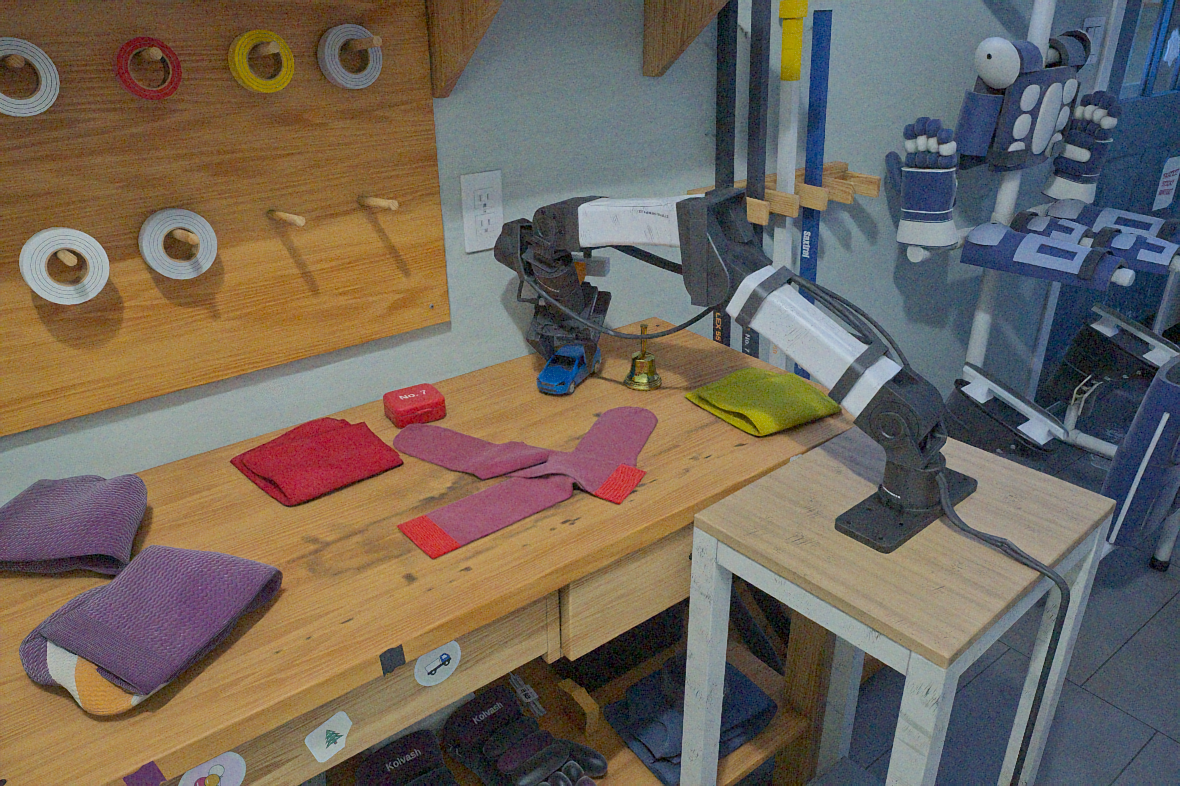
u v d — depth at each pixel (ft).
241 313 3.682
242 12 3.302
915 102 6.256
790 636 4.870
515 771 4.289
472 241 4.331
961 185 7.011
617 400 4.274
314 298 3.861
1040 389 7.640
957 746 5.656
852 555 3.046
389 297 4.088
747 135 5.308
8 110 2.782
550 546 3.197
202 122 3.343
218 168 3.434
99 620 2.610
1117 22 7.630
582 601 3.295
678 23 4.355
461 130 4.111
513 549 3.182
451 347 4.486
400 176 3.920
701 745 3.674
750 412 3.948
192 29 3.218
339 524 3.331
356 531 3.289
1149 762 5.534
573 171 4.592
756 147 5.141
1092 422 9.614
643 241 3.568
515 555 3.149
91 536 2.965
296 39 3.454
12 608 2.901
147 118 3.224
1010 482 3.472
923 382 3.191
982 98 5.840
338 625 2.818
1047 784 5.390
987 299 6.803
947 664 2.611
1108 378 7.127
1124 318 7.006
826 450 3.709
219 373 3.709
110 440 3.595
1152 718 5.858
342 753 2.884
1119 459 5.917
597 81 4.496
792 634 4.852
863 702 5.998
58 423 3.450
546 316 4.244
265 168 3.545
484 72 4.085
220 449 3.857
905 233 5.996
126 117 3.181
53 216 3.143
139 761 2.337
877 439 3.176
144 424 3.658
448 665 3.047
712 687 3.566
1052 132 6.248
